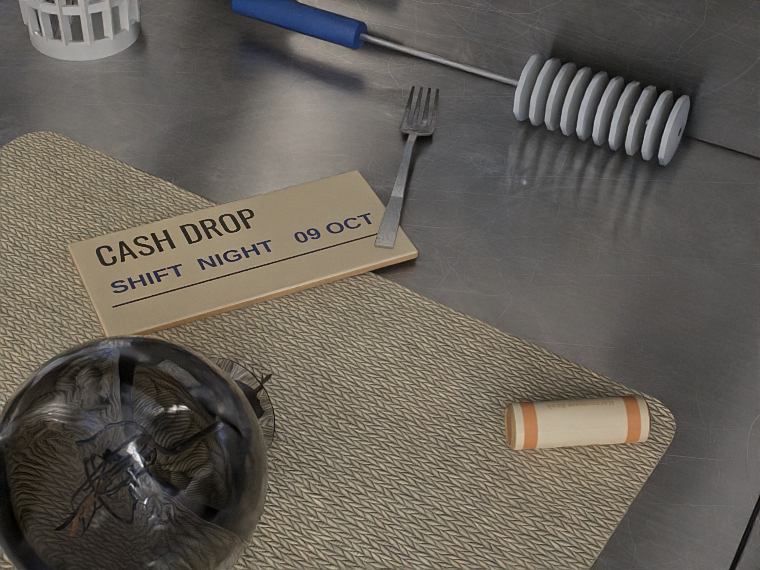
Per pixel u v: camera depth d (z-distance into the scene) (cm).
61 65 96.5
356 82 95.5
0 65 96.3
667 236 82.4
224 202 84.2
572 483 66.3
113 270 77.4
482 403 70.5
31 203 83.2
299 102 93.3
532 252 80.9
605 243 81.7
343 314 75.7
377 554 62.7
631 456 67.8
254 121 91.4
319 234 80.4
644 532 64.4
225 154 88.2
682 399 71.5
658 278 79.2
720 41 85.1
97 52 96.9
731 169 88.1
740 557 63.4
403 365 72.6
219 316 75.4
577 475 66.7
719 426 70.0
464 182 86.4
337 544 63.1
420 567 62.2
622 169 87.8
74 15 101.4
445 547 63.1
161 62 97.1
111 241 79.5
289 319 75.3
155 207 83.1
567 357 73.8
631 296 77.9
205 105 92.8
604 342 74.8
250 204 82.6
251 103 93.1
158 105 92.7
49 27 95.9
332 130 90.7
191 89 94.3
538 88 88.4
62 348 73.1
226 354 73.0
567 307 77.1
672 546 63.8
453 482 66.2
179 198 83.9
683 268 80.0
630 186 86.4
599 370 73.1
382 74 96.4
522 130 91.2
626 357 73.9
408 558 62.6
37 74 95.5
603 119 87.4
